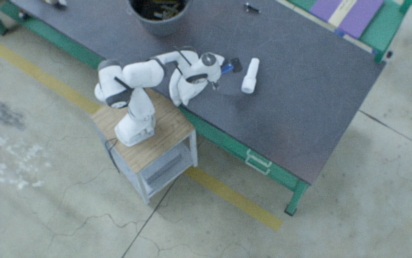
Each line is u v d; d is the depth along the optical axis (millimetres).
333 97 3453
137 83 2916
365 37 3003
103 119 3608
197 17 3620
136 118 3399
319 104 3440
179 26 3541
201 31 3590
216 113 3427
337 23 3008
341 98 3451
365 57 3530
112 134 3578
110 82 2916
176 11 3568
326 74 3498
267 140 3375
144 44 3566
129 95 2945
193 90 3448
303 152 3351
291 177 3484
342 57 3531
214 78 3181
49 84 4422
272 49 3550
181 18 3450
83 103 4374
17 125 4324
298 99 3451
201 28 3597
